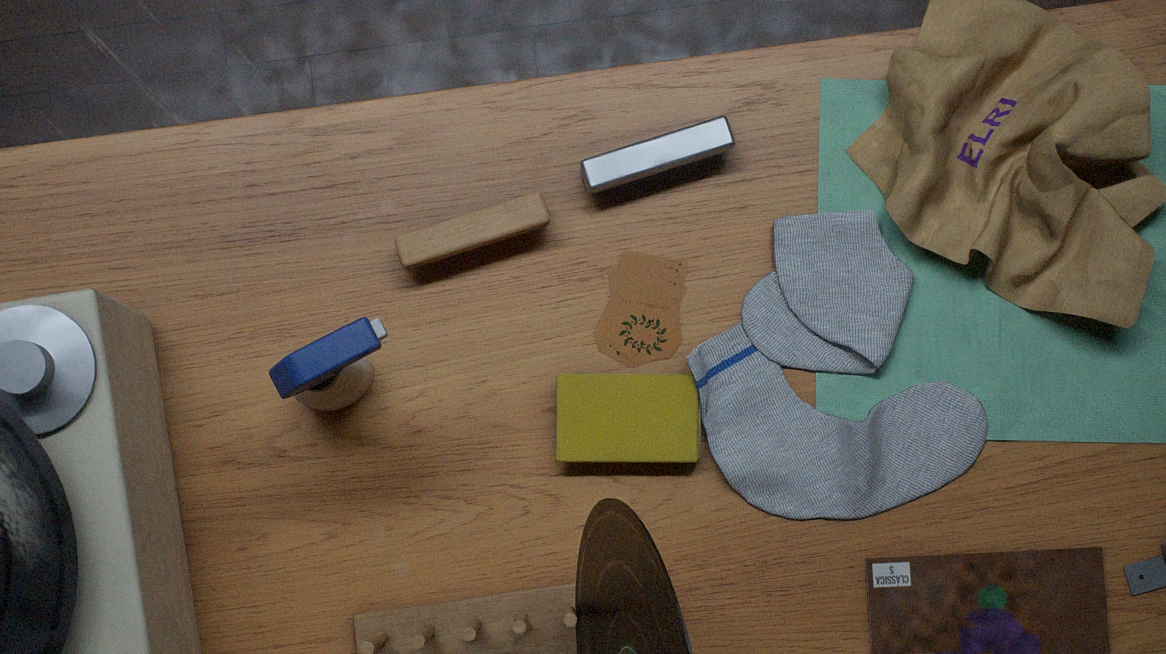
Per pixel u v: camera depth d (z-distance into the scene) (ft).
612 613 4.428
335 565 4.872
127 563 4.220
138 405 4.540
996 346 4.927
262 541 4.877
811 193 4.973
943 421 4.900
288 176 4.970
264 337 4.928
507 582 4.871
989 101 4.981
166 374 4.918
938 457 4.892
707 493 4.896
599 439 4.835
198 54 7.871
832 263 4.919
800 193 4.973
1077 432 4.913
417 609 4.817
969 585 4.856
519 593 4.823
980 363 4.928
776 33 7.894
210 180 4.967
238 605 4.861
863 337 4.883
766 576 4.876
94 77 7.859
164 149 4.975
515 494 4.893
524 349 4.929
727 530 4.887
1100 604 4.853
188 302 4.936
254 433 4.904
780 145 4.985
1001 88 4.985
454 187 4.969
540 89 4.996
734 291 4.947
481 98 4.993
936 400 4.907
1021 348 4.933
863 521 4.891
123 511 4.234
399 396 4.915
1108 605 4.874
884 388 4.922
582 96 4.995
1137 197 4.909
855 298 4.909
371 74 7.867
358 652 4.807
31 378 4.146
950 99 4.846
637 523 4.150
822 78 5.000
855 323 4.898
